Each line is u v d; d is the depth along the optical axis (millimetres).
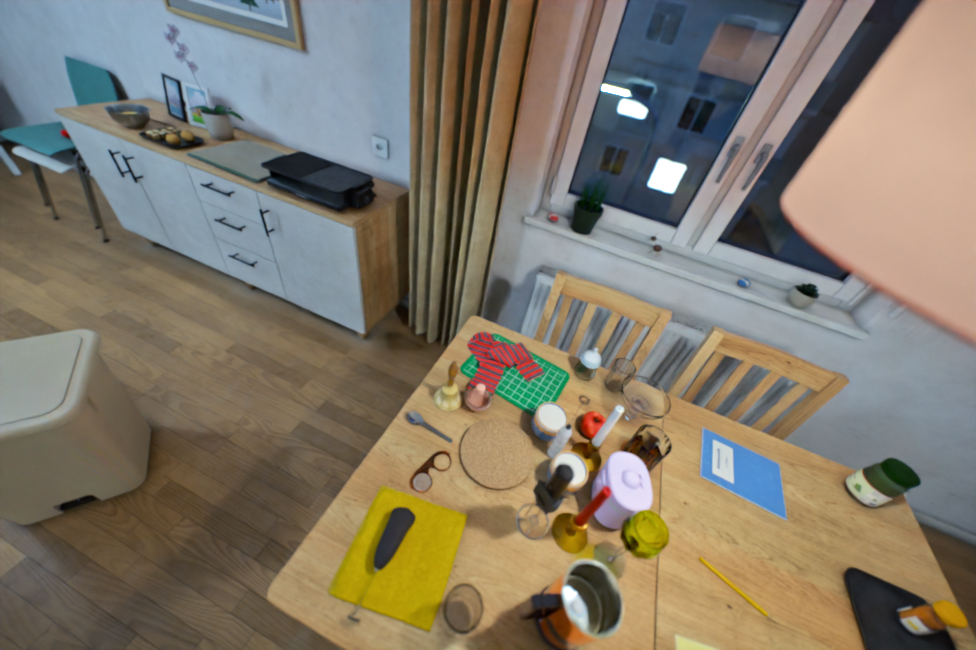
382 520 757
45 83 2417
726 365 1582
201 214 1859
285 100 1792
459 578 707
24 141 2028
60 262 2126
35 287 1961
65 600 1109
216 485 1409
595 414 983
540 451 938
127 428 1326
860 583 824
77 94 2242
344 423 1687
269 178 1586
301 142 1905
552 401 1060
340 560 696
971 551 1751
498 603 688
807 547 871
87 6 1914
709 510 898
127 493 1340
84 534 1232
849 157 321
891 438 1630
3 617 1062
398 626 640
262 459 1508
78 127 1821
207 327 1960
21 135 2055
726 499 927
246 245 1869
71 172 2842
